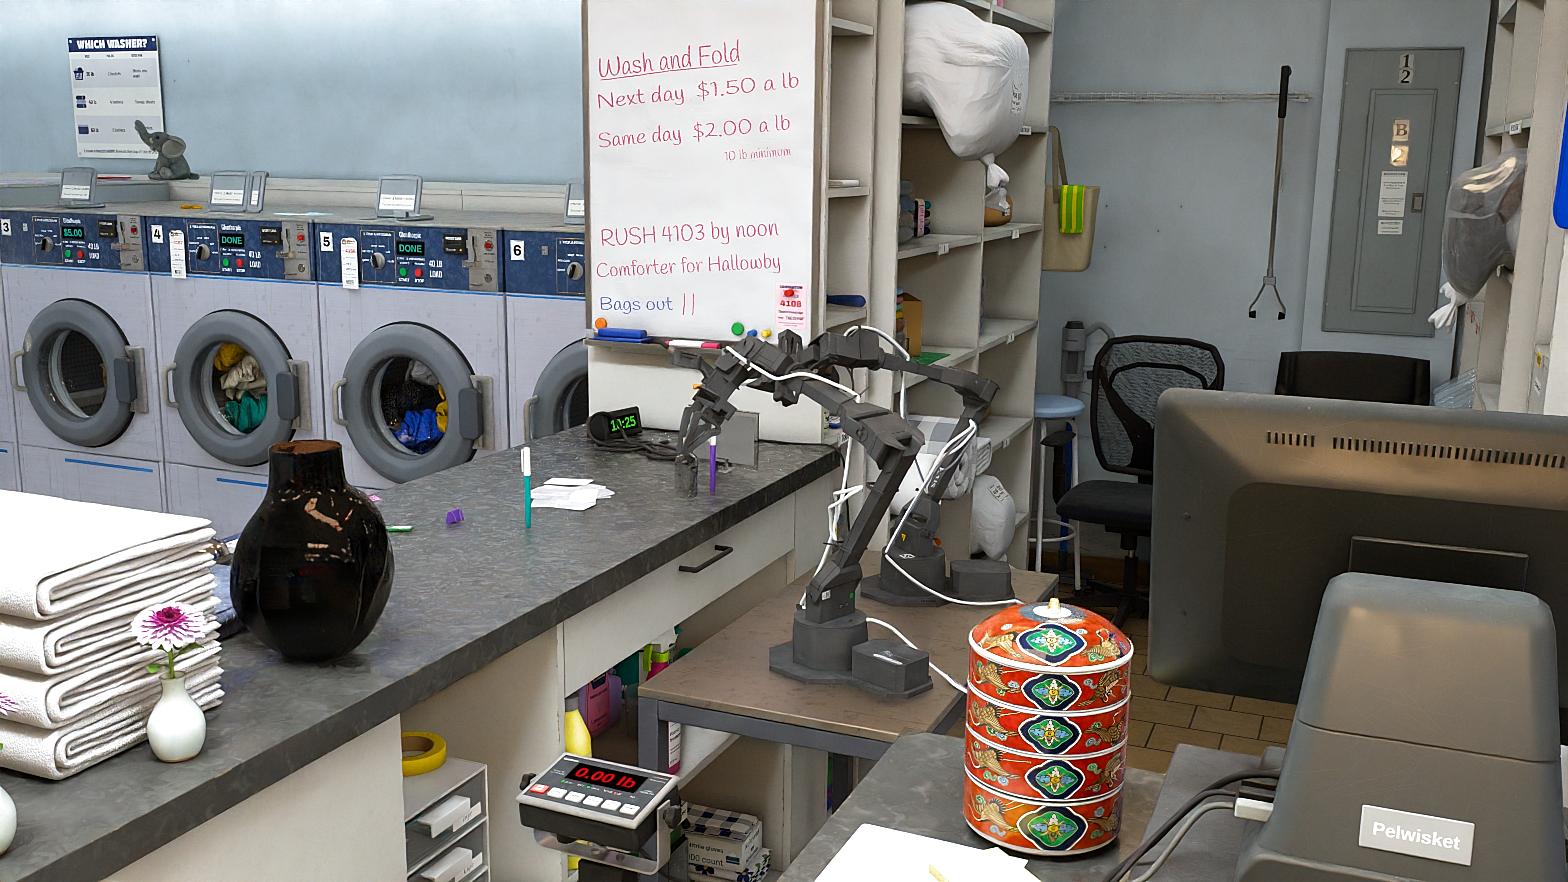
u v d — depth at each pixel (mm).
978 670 1372
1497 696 975
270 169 7193
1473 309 4228
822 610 2360
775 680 2333
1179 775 1289
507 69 6558
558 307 4588
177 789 1488
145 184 6155
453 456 4792
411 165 6858
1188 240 5522
